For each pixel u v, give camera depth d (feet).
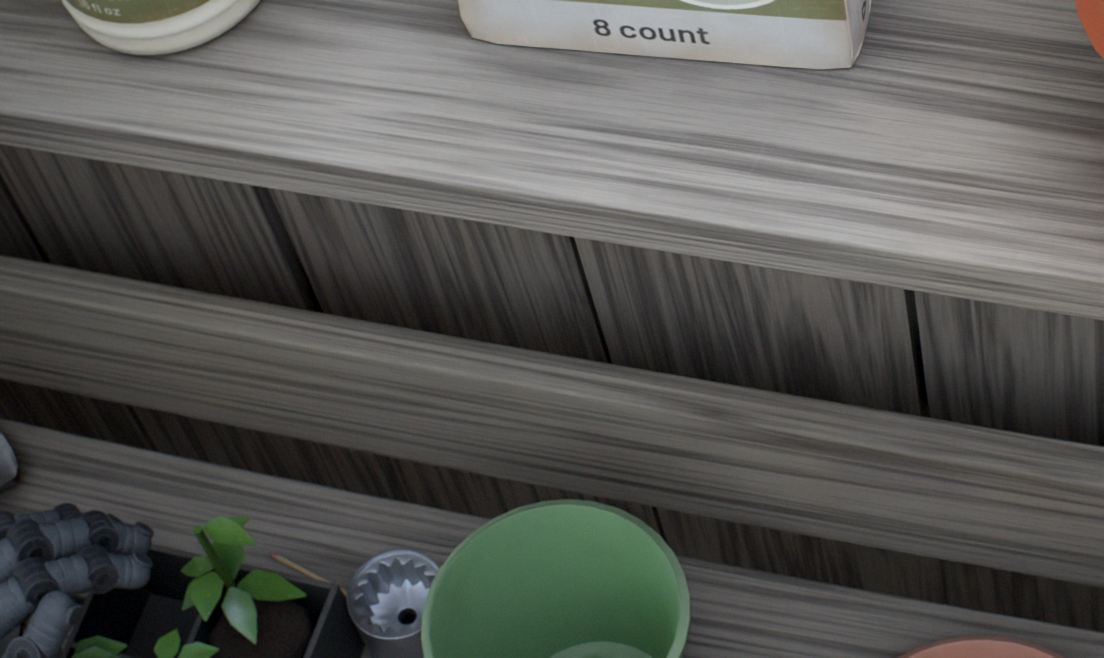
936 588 4.316
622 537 3.535
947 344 3.692
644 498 3.868
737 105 2.464
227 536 3.412
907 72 2.464
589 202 2.419
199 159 2.545
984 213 2.355
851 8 2.417
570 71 2.514
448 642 3.492
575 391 3.674
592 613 3.698
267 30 2.595
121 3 2.513
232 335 3.814
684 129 2.455
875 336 3.738
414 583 3.756
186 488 4.003
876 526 3.744
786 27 2.433
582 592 3.663
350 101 2.525
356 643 3.764
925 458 3.550
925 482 3.603
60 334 3.973
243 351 3.845
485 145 2.472
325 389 3.869
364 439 3.966
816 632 3.730
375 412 3.884
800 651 3.715
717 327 3.835
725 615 3.764
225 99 2.546
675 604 3.485
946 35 2.486
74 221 4.100
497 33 2.529
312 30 2.587
